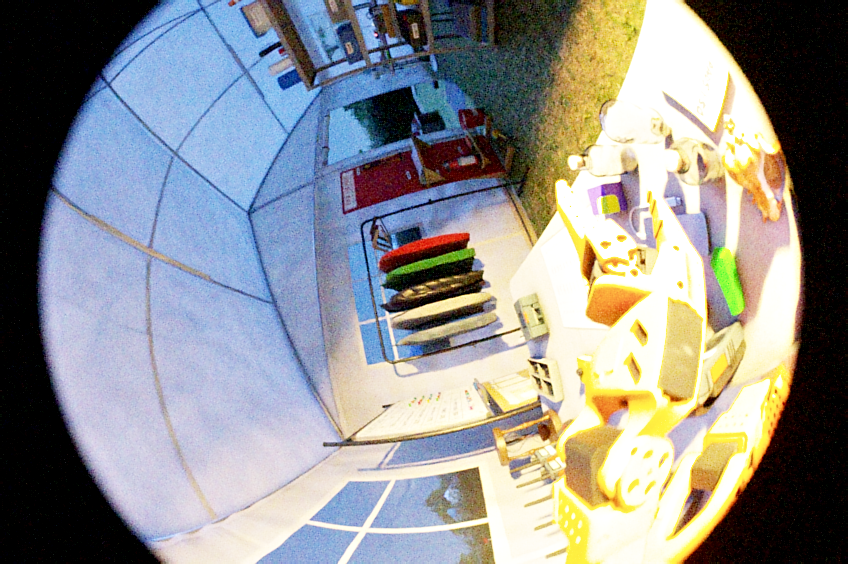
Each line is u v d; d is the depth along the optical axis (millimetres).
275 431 1222
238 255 2136
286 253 2475
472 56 1681
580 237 108
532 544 315
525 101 1331
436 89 3569
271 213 2710
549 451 456
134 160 731
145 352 598
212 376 1017
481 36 1110
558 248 466
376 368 1942
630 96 138
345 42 1020
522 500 561
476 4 902
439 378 1848
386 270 1825
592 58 558
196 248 1454
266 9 511
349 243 2329
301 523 537
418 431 876
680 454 117
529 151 1625
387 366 1933
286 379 1760
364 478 1034
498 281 2009
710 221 100
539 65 950
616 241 83
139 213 813
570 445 73
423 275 1731
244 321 1690
